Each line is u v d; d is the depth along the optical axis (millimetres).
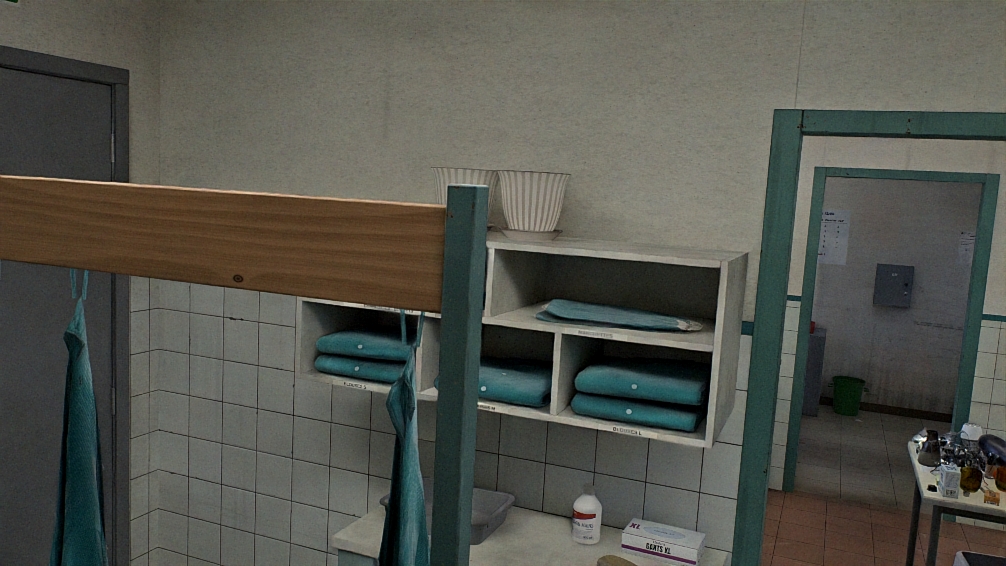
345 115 2550
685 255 1856
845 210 7363
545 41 2282
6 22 2295
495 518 2183
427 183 2463
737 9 2081
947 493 3157
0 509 2426
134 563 2920
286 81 2622
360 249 772
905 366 7296
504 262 2029
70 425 1027
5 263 2365
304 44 2583
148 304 2863
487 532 2190
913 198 7148
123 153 2692
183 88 2784
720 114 2120
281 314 2706
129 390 2831
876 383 7400
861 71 1985
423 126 2450
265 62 2646
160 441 2964
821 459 5956
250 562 2855
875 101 1980
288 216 800
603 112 2237
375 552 2119
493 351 2416
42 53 2391
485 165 2385
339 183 2581
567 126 2280
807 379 7138
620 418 1890
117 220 887
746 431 2158
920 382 7262
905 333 7271
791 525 4703
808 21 2020
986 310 4735
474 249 727
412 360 854
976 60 1892
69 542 1032
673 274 2192
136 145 2755
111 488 2803
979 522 4845
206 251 844
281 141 2651
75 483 1034
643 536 2139
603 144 2246
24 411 2468
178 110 2801
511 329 2388
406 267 755
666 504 2264
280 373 2730
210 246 841
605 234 2267
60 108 2480
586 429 2334
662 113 2177
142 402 2881
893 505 5114
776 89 2063
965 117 1900
